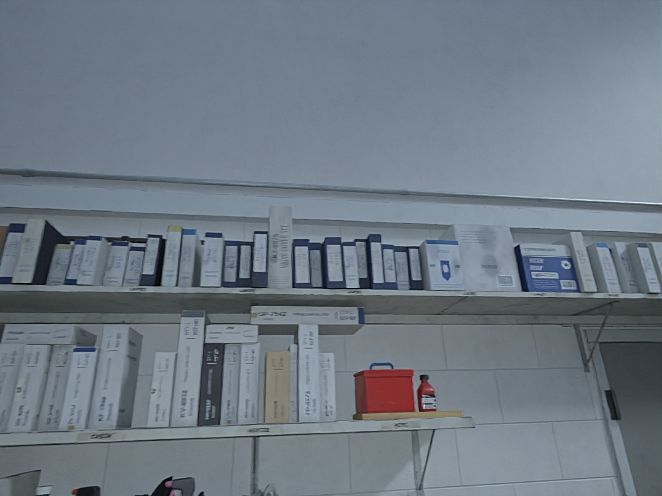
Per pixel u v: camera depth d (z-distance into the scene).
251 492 1.455
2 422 1.221
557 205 2.081
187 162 1.851
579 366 1.816
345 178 1.947
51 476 1.386
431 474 1.569
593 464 1.675
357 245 1.570
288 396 1.358
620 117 2.371
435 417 1.429
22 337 1.315
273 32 2.196
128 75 1.964
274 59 2.133
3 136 1.761
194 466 1.460
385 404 1.434
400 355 1.711
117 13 2.083
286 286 1.451
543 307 1.721
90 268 1.346
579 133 2.278
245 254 1.494
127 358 1.386
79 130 1.825
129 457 1.440
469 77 2.300
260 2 2.258
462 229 1.645
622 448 1.702
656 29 2.709
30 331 1.324
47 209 1.655
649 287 1.644
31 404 1.240
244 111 1.993
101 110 1.876
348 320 1.497
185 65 2.034
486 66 2.350
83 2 2.074
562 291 1.597
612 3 2.735
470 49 2.379
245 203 1.792
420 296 1.500
